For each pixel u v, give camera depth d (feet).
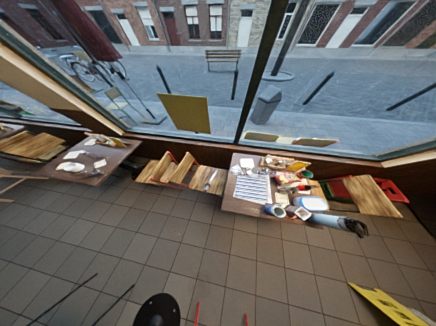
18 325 2.645
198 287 3.009
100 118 3.025
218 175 3.667
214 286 3.019
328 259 3.351
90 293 2.955
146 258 3.395
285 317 2.690
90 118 2.976
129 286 3.030
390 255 3.398
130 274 3.177
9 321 2.682
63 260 3.379
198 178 3.600
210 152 3.779
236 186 2.512
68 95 2.374
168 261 3.348
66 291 2.981
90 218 4.119
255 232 3.802
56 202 4.507
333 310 2.751
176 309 2.762
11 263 3.344
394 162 2.627
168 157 3.043
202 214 4.179
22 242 3.671
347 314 2.711
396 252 3.442
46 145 3.564
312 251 3.472
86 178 2.689
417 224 3.920
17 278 3.143
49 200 4.561
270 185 2.536
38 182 5.098
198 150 3.793
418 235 3.715
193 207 4.343
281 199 2.323
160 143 3.784
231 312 2.742
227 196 2.379
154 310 2.738
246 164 2.854
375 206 2.191
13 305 2.836
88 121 3.161
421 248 3.499
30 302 2.865
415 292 2.926
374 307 2.775
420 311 2.732
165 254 3.451
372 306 2.785
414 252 3.439
